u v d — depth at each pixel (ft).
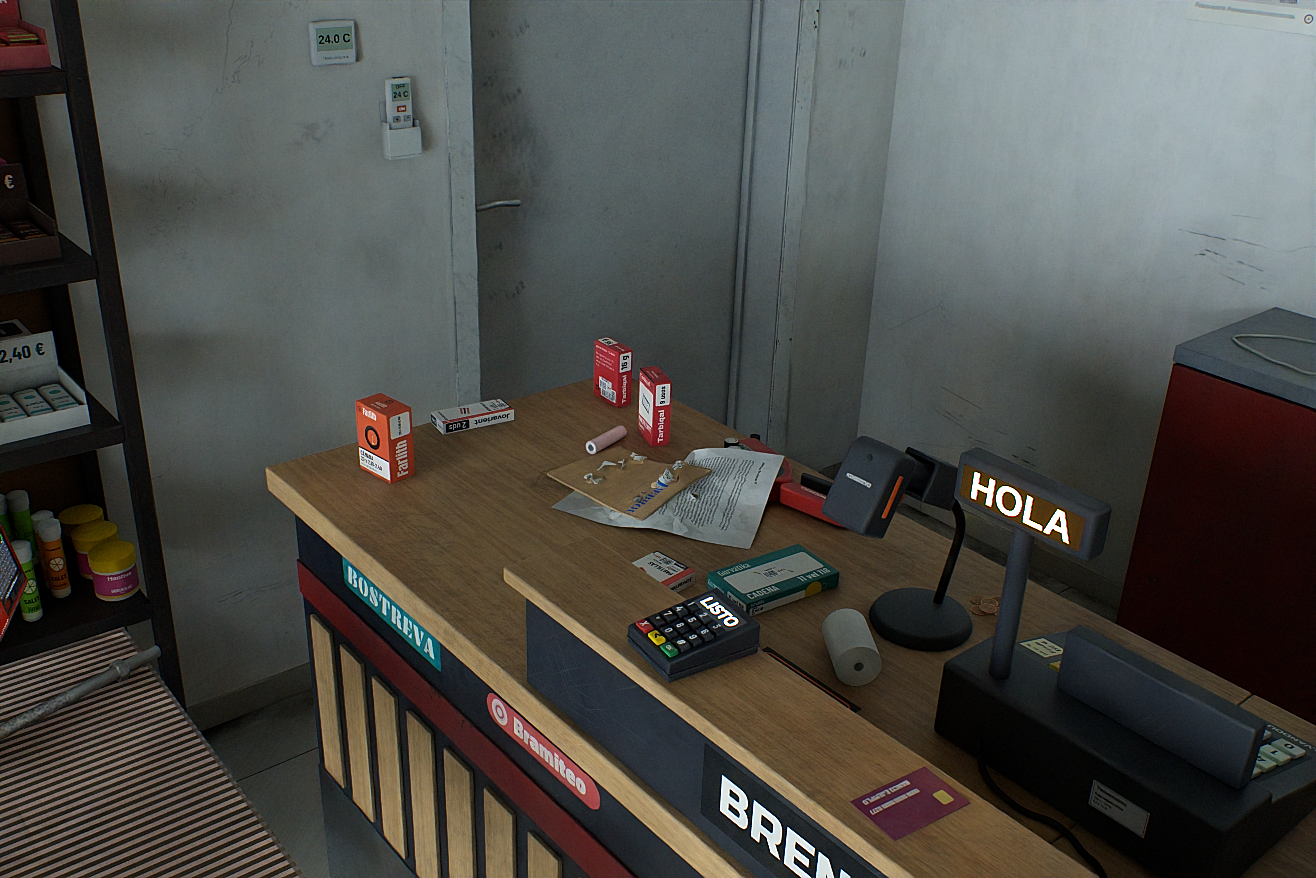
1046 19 10.090
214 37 7.445
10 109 6.881
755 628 4.044
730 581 5.275
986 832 3.385
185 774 4.645
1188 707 3.886
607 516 5.881
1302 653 8.276
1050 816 4.158
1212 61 9.151
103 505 7.907
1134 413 10.361
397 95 8.233
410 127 8.346
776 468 6.073
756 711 3.822
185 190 7.651
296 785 8.584
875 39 11.029
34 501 7.719
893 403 12.396
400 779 6.089
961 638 5.030
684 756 4.001
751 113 10.999
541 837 5.094
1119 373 10.376
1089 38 9.845
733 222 11.434
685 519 5.827
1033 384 11.061
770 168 11.043
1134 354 10.227
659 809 4.139
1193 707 3.872
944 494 4.798
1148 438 10.318
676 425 6.837
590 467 6.316
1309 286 9.016
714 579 5.297
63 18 5.882
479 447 6.508
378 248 8.630
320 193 8.217
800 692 3.916
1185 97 9.372
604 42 9.851
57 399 6.759
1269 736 4.352
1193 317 9.755
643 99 10.290
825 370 12.196
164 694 5.066
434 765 5.742
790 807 3.635
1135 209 9.904
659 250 10.980
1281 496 8.120
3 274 6.111
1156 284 9.925
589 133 10.064
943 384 11.847
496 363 10.276
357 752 6.437
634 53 10.071
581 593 4.385
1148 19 9.442
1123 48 9.650
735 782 3.815
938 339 11.759
